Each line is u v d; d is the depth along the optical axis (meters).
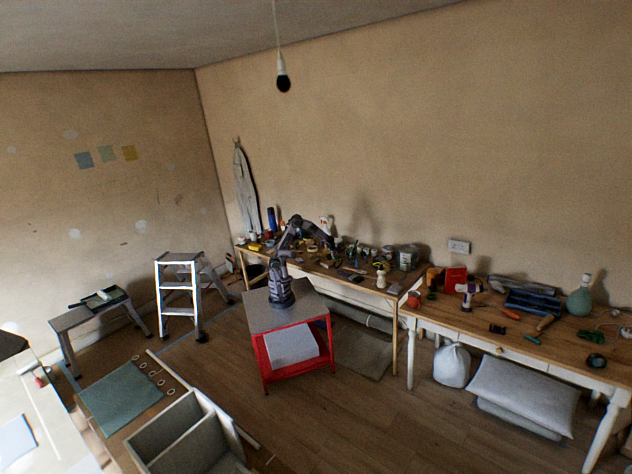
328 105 2.594
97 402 2.227
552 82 1.679
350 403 2.336
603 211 1.755
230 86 3.215
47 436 1.493
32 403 1.681
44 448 1.437
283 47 2.643
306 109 2.745
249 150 3.413
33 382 1.812
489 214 2.144
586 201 1.786
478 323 1.876
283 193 3.342
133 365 2.527
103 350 3.117
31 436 1.496
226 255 4.155
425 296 2.169
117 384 2.363
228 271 4.238
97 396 2.276
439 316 1.968
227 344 3.040
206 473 1.718
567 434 1.815
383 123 2.363
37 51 1.871
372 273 2.489
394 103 2.253
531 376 2.124
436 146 2.189
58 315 2.968
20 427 1.546
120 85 2.972
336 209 2.976
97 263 3.134
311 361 2.544
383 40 2.130
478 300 2.073
